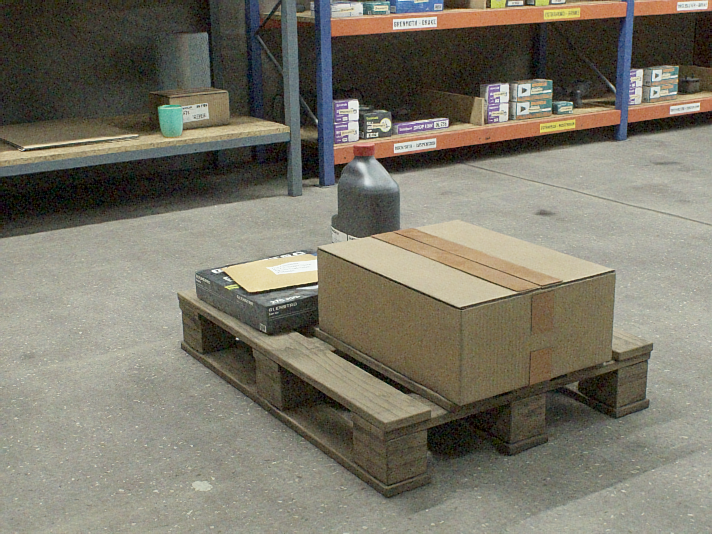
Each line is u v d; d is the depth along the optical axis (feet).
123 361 7.351
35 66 12.335
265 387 6.502
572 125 14.634
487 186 12.523
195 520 5.277
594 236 10.291
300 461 5.867
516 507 5.345
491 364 5.546
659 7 15.024
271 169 13.721
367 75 14.883
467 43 15.716
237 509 5.374
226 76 13.699
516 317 5.564
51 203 12.063
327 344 6.560
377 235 6.682
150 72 13.121
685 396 6.619
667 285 8.775
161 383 6.964
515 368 5.651
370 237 6.665
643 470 5.698
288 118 11.921
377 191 7.303
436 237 6.609
